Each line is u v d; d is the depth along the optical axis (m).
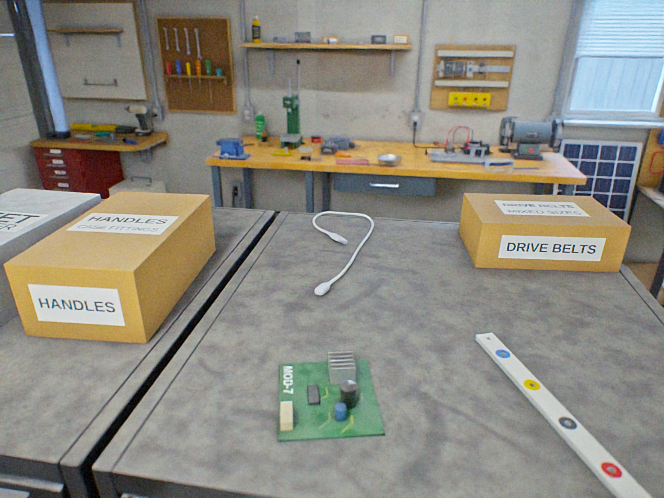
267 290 0.621
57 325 0.517
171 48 3.343
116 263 0.492
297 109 3.169
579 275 0.663
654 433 0.406
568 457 0.382
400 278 0.653
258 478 0.363
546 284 0.640
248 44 3.018
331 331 0.539
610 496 0.351
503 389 0.454
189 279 0.629
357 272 0.668
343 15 3.092
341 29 3.129
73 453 0.384
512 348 0.512
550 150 3.162
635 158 3.112
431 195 2.817
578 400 0.441
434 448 0.390
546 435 0.403
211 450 0.387
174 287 0.581
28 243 0.571
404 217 3.600
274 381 0.462
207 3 3.202
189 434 0.402
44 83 3.640
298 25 3.162
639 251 3.406
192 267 0.638
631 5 2.829
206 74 3.378
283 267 0.681
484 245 0.667
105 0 3.306
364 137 3.399
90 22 3.330
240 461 0.377
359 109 3.323
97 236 0.555
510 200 0.737
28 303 0.508
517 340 0.525
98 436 0.400
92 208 0.639
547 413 0.418
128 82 3.464
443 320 0.560
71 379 0.464
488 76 3.084
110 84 3.443
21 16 3.348
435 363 0.488
